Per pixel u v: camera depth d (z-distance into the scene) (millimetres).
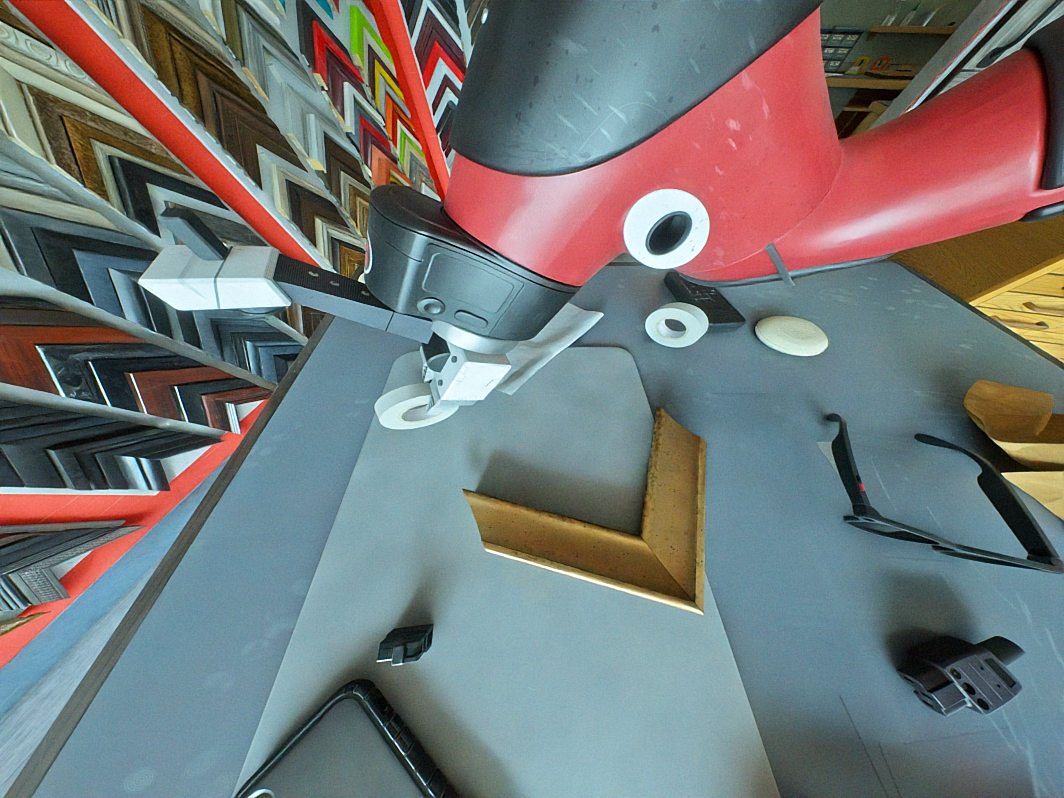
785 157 96
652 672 178
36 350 564
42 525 646
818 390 324
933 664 175
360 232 1180
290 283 109
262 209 866
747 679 180
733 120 80
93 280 606
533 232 101
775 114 83
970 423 300
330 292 120
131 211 623
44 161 527
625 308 413
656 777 153
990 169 96
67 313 585
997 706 162
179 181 672
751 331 386
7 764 634
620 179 87
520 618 193
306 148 901
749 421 297
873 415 304
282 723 163
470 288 121
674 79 67
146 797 150
